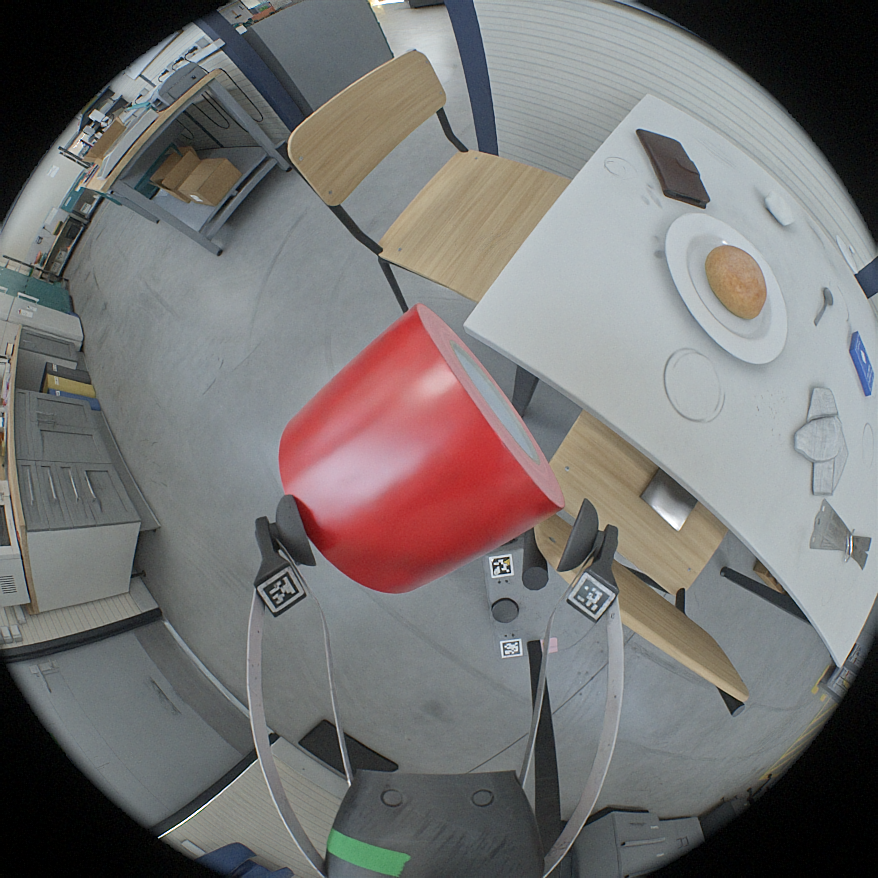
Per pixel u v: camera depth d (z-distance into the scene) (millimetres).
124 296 1613
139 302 1533
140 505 1318
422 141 1175
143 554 1376
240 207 1375
